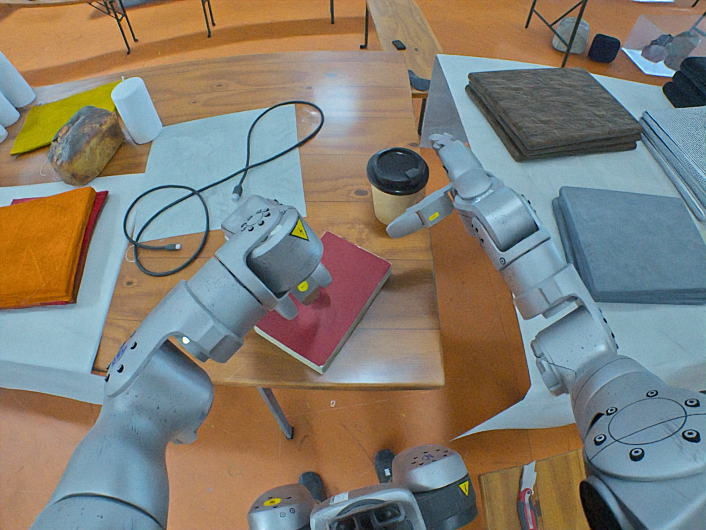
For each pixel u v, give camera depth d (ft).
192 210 2.093
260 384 1.646
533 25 8.632
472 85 2.542
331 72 2.773
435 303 1.834
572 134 2.192
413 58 4.573
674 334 1.723
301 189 2.168
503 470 2.279
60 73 7.601
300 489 1.832
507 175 2.246
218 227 2.034
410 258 1.955
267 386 1.668
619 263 1.715
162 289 1.849
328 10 8.491
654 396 0.530
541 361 1.026
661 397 0.515
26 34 8.871
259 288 0.878
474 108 2.568
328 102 2.576
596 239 1.784
